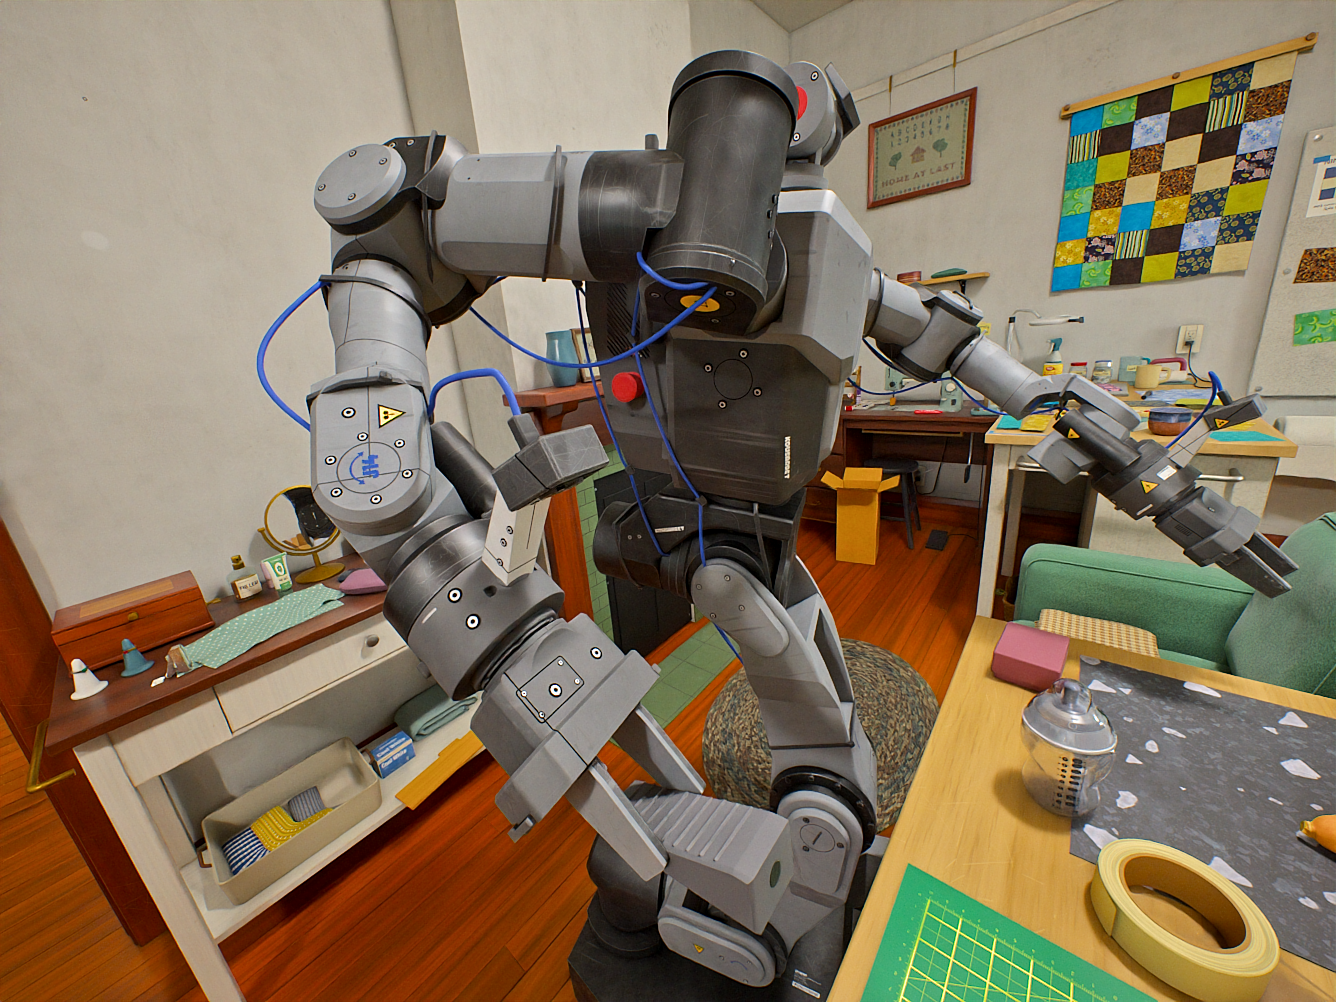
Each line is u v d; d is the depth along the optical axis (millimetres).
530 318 1438
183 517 1150
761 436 509
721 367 492
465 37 1202
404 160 387
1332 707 596
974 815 518
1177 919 411
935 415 2482
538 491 232
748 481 543
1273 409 2081
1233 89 1905
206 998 1052
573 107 1463
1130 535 1452
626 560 686
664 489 649
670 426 549
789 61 2949
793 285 431
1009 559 2377
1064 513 2652
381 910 1199
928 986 386
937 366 809
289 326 1262
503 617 266
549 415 1432
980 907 434
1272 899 415
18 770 1780
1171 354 2238
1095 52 2141
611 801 250
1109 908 402
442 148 382
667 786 295
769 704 671
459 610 265
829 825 631
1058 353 2387
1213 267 2066
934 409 2637
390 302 373
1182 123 2016
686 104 333
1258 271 2009
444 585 270
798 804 653
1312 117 1825
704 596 622
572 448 237
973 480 2908
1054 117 2281
